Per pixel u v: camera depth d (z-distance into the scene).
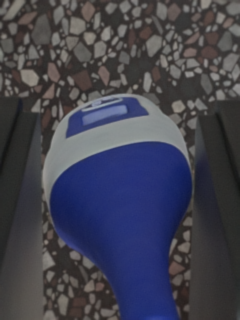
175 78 1.145
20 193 0.078
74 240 0.087
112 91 1.162
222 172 0.082
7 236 0.070
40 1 1.180
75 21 1.170
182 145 0.103
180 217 0.088
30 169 0.087
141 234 0.067
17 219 0.076
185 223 1.144
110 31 1.161
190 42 1.140
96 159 0.092
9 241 0.070
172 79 1.146
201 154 0.091
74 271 1.175
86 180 0.087
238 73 1.129
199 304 0.091
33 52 1.182
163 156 0.092
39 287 0.099
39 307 0.099
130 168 0.085
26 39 1.184
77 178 0.090
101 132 0.104
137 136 0.097
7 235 0.070
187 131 1.143
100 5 1.163
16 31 1.187
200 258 0.091
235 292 0.064
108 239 0.070
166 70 1.147
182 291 1.146
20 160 0.083
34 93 1.183
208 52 1.136
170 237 0.076
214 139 0.089
